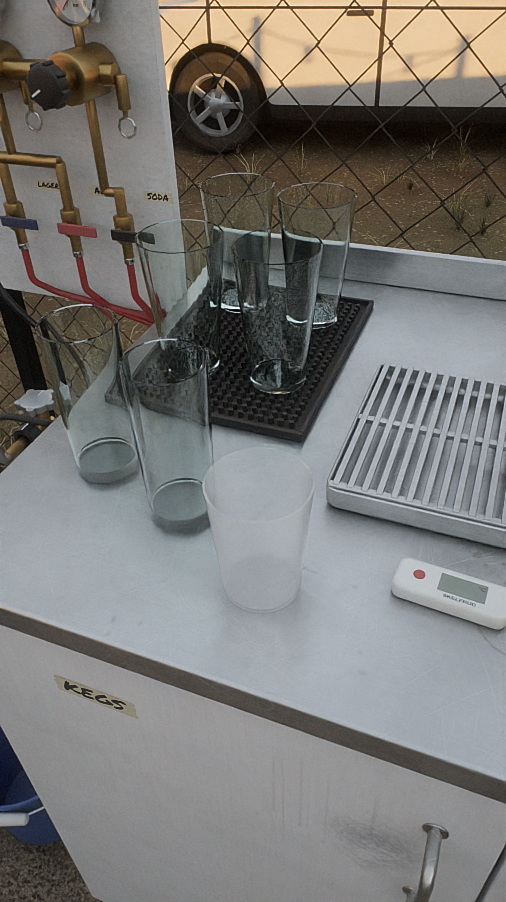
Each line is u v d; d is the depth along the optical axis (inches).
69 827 32.55
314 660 18.03
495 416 26.02
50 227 36.45
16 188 35.71
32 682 23.02
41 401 40.98
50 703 23.59
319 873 23.93
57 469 24.62
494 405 25.10
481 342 30.77
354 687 17.36
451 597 18.75
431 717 16.66
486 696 17.05
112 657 19.04
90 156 32.90
